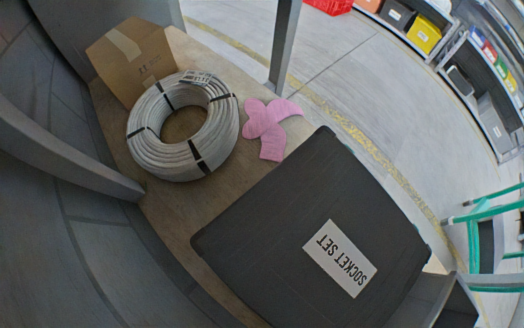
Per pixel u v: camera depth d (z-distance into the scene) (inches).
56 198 6.82
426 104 36.38
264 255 10.89
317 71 35.83
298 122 21.42
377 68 38.88
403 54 44.75
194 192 17.83
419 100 36.49
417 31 40.18
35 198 4.80
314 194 12.53
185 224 16.59
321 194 12.47
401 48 46.33
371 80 36.63
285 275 10.38
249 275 10.35
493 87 28.73
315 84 34.28
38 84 8.25
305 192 12.56
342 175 13.07
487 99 31.67
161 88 17.93
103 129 19.88
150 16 24.33
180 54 25.38
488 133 33.64
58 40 12.48
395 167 28.66
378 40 45.54
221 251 10.83
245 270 10.40
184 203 17.34
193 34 39.59
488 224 13.27
